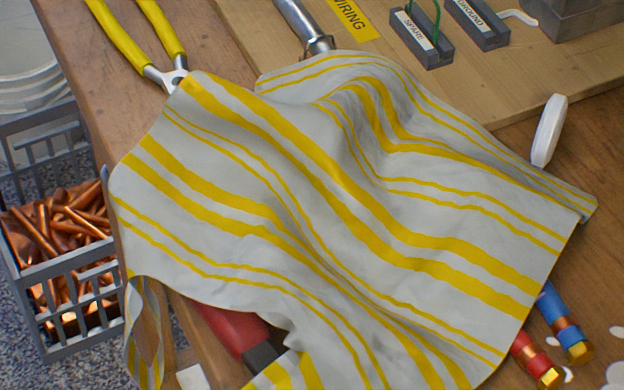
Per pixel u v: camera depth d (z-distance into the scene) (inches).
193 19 33.36
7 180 75.73
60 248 67.27
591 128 30.40
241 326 24.55
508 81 30.99
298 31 31.03
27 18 77.12
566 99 28.40
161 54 32.21
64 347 65.01
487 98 30.48
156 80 30.96
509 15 32.87
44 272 59.05
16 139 74.67
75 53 32.17
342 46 31.90
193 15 33.49
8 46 78.54
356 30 32.39
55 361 65.56
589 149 29.83
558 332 25.07
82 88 31.13
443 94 30.56
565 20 31.41
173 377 56.06
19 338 66.72
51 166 76.73
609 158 29.61
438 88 30.72
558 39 31.94
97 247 59.90
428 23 31.73
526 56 31.76
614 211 28.29
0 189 75.14
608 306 26.18
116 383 64.68
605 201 28.52
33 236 65.97
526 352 24.52
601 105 31.06
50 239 67.88
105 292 63.25
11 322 67.53
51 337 65.46
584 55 31.84
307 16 31.13
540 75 31.19
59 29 32.92
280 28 32.41
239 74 31.66
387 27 32.54
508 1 33.53
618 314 26.03
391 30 32.45
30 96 71.54
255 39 32.04
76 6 33.70
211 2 33.61
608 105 31.07
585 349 24.52
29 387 64.35
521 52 31.87
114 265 61.88
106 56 32.10
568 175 29.14
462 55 31.73
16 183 70.64
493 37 31.44
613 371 24.90
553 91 30.74
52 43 33.66
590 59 31.73
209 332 25.45
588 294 26.42
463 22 32.30
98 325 67.51
